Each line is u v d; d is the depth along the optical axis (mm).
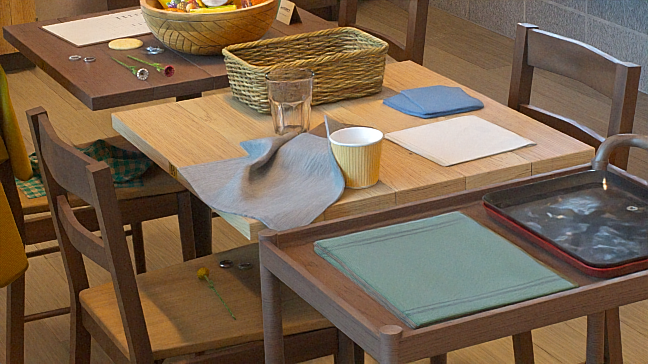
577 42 3065
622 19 5403
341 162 2566
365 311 2161
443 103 2945
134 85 3183
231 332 2706
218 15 3258
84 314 2900
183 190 3441
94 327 2853
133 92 3154
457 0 6396
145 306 2819
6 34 3650
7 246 3198
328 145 2589
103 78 3238
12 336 3356
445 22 6347
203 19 3259
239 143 2818
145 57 3376
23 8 5813
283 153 2665
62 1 6323
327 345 2767
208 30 3272
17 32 3617
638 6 5307
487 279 2229
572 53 3077
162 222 4417
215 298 2841
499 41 6050
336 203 2522
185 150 2794
